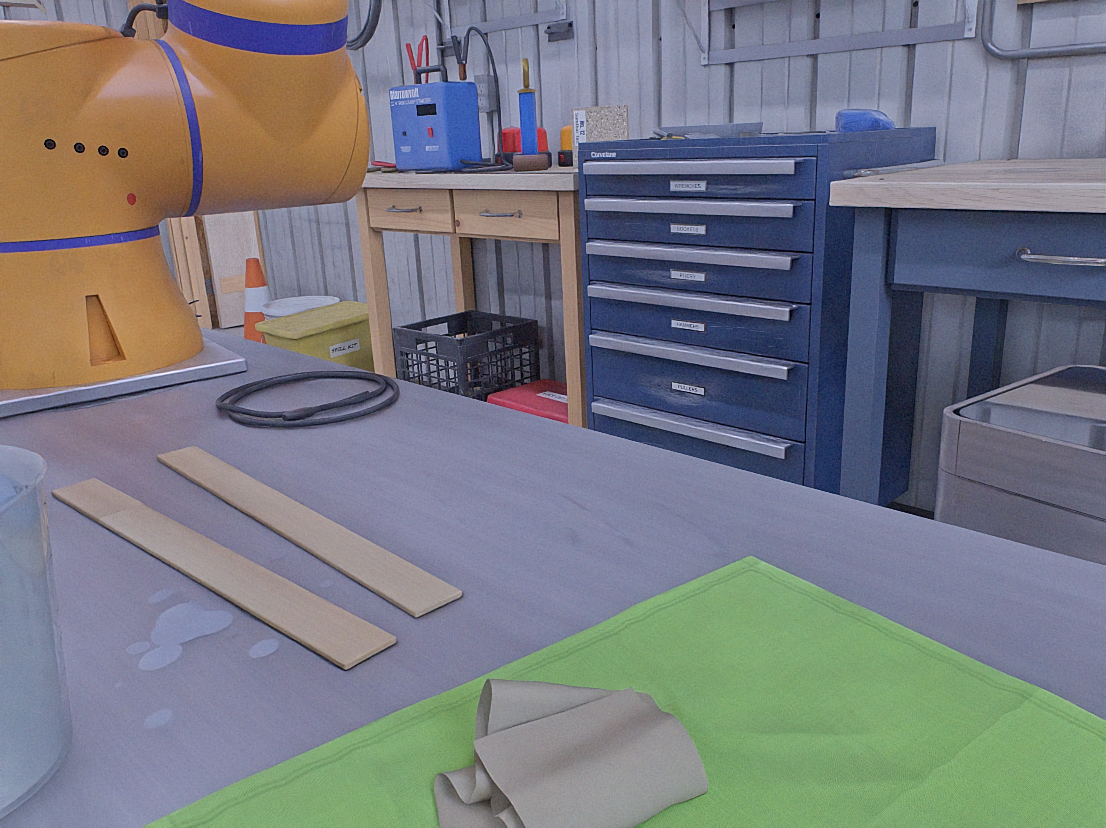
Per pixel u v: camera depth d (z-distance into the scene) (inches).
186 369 30.74
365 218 108.77
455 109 96.60
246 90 30.90
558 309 112.70
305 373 30.44
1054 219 48.79
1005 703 12.01
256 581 16.30
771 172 64.85
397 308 137.71
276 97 31.31
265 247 162.58
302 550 17.77
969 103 72.90
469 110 97.95
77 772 11.70
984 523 30.54
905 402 80.26
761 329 70.31
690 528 17.93
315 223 148.44
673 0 90.01
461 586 16.05
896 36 75.45
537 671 13.33
